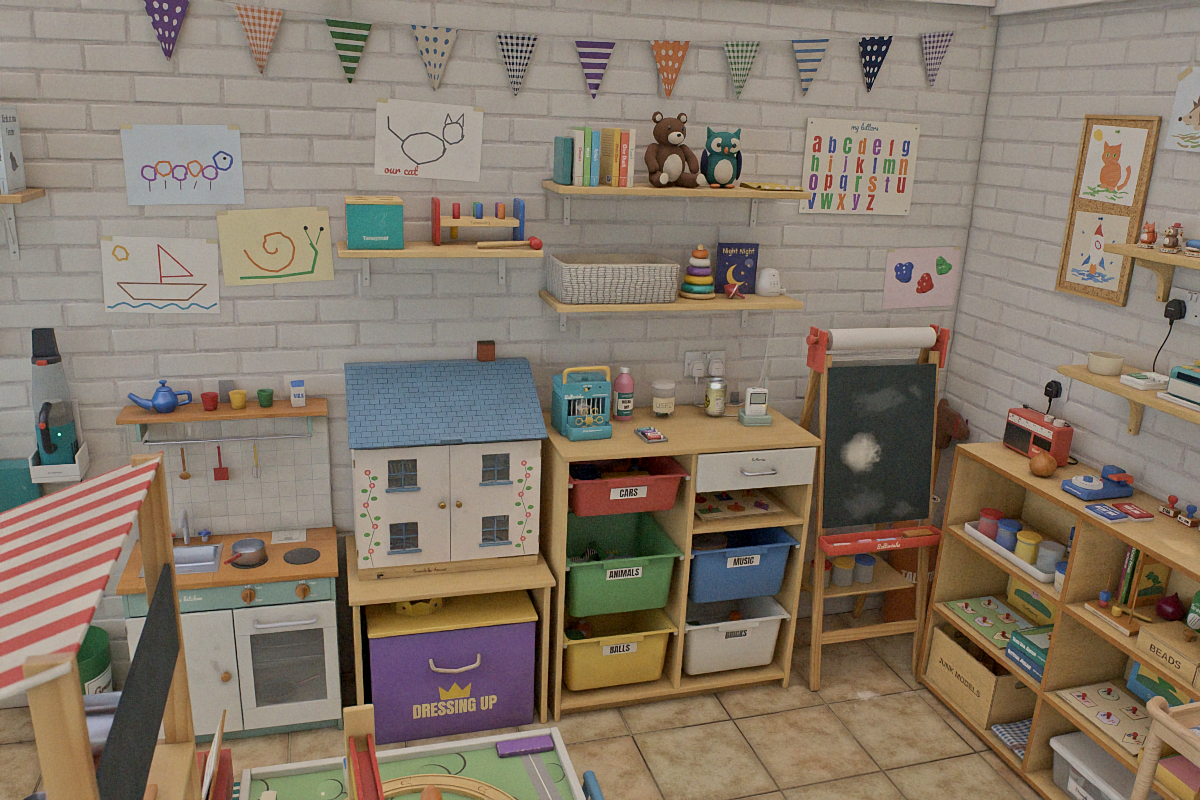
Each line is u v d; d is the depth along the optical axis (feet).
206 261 8.284
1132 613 7.577
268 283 8.493
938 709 9.681
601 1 8.597
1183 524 7.586
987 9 9.733
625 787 8.359
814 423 9.991
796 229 9.853
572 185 8.449
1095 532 7.869
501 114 8.654
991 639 9.094
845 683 10.092
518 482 8.644
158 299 8.261
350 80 8.172
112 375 8.343
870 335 9.477
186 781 4.212
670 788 8.372
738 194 8.769
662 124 8.654
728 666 9.745
